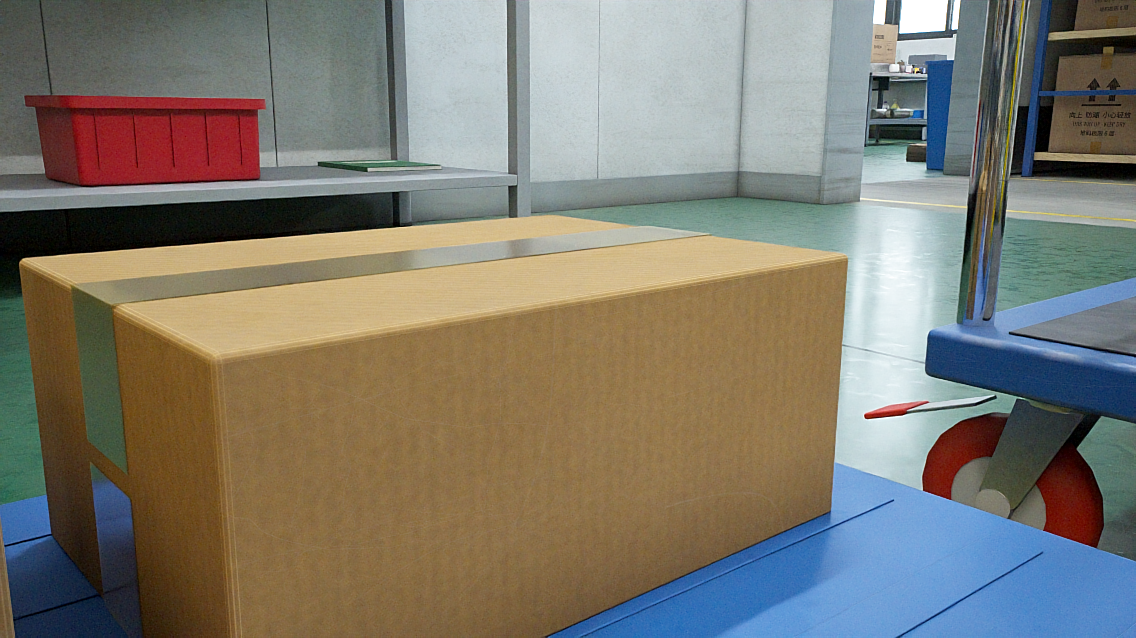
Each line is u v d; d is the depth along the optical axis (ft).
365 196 9.154
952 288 6.135
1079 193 13.087
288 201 8.681
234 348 0.881
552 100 10.375
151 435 1.024
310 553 0.958
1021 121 16.510
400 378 0.991
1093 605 1.297
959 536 1.499
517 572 1.143
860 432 3.391
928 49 35.986
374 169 7.834
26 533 1.487
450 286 1.192
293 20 8.444
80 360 1.203
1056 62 16.922
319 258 1.406
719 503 1.376
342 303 1.085
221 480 0.889
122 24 7.600
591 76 10.659
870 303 5.649
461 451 1.058
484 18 9.663
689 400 1.295
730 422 1.361
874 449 3.222
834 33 11.066
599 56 10.689
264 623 0.938
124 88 7.684
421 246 1.535
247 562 0.915
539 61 10.179
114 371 1.096
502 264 1.363
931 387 3.947
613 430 1.209
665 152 11.582
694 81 11.686
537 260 1.400
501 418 1.087
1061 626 1.243
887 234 8.775
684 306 1.256
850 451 3.202
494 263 1.371
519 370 1.093
